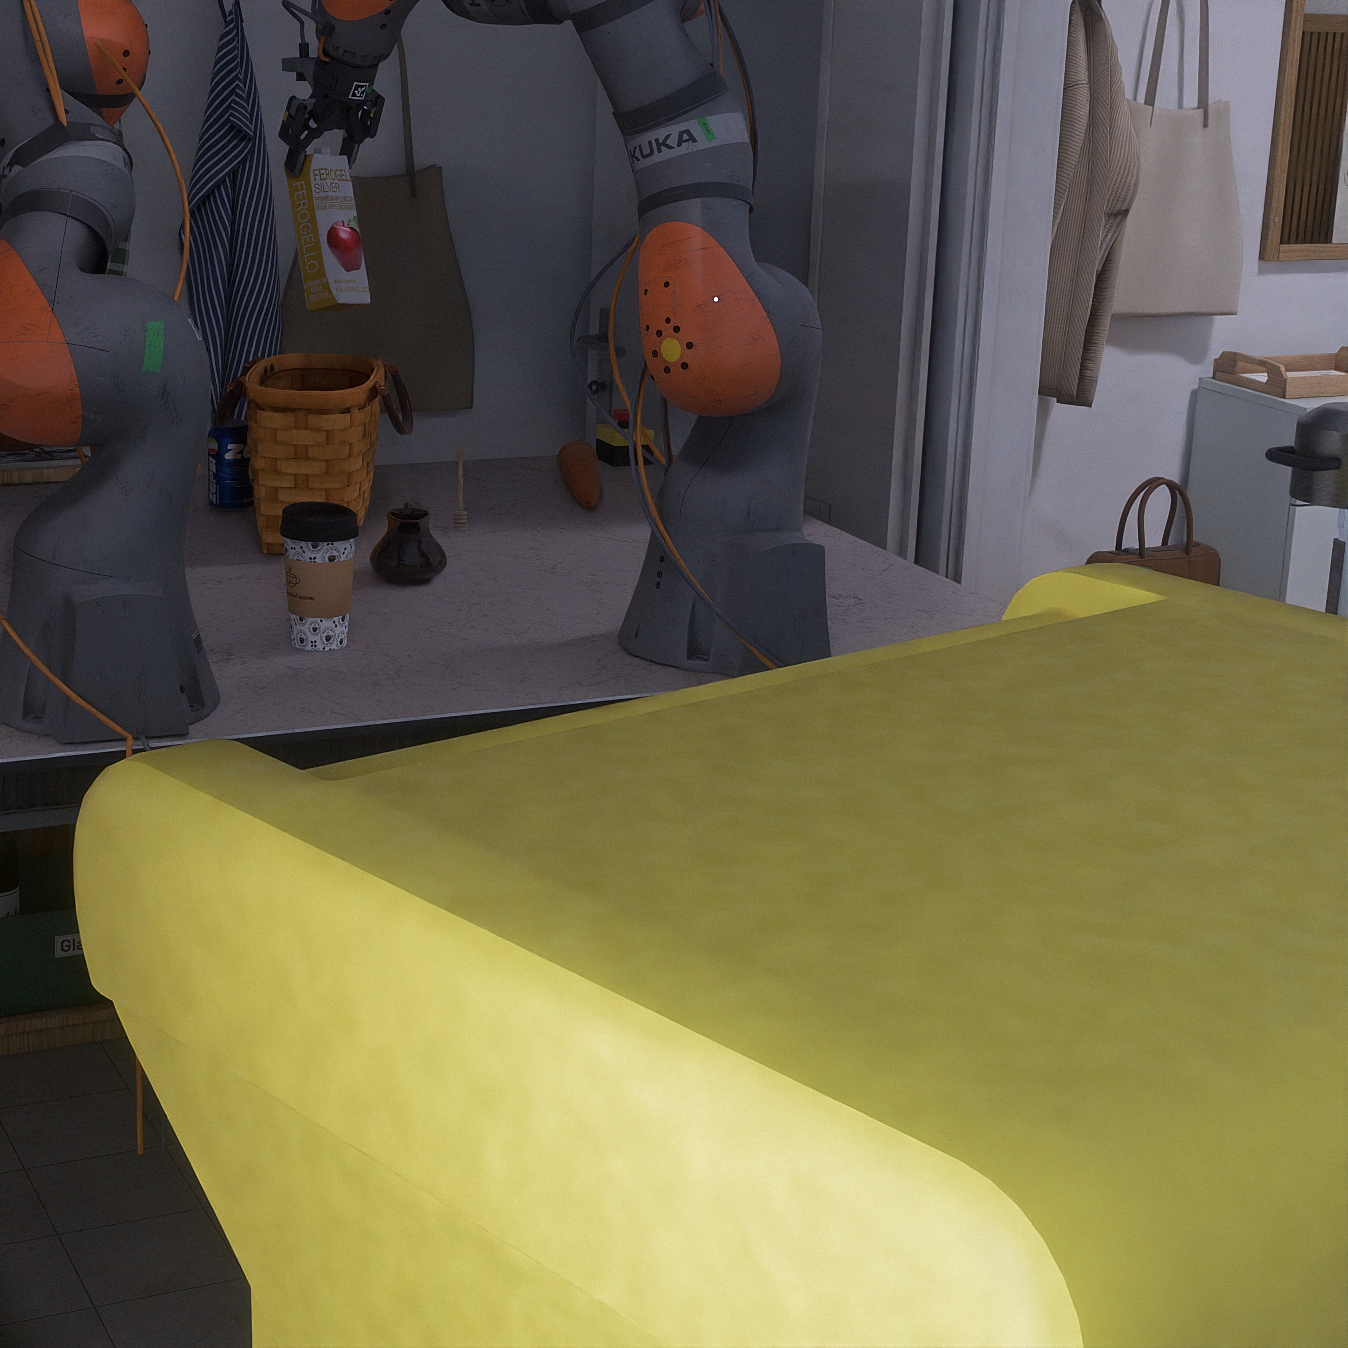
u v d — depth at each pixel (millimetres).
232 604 3048
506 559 3317
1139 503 4946
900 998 1031
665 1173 1001
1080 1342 865
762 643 2832
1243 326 4940
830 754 1347
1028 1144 909
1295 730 1415
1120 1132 925
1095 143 4495
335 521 2826
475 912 1111
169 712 2544
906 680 1491
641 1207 1017
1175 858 1205
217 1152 1310
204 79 3918
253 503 3520
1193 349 4902
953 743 1372
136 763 1307
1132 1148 919
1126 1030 1007
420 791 1267
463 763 1313
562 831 1216
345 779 1282
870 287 3628
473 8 2926
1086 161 4507
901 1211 902
